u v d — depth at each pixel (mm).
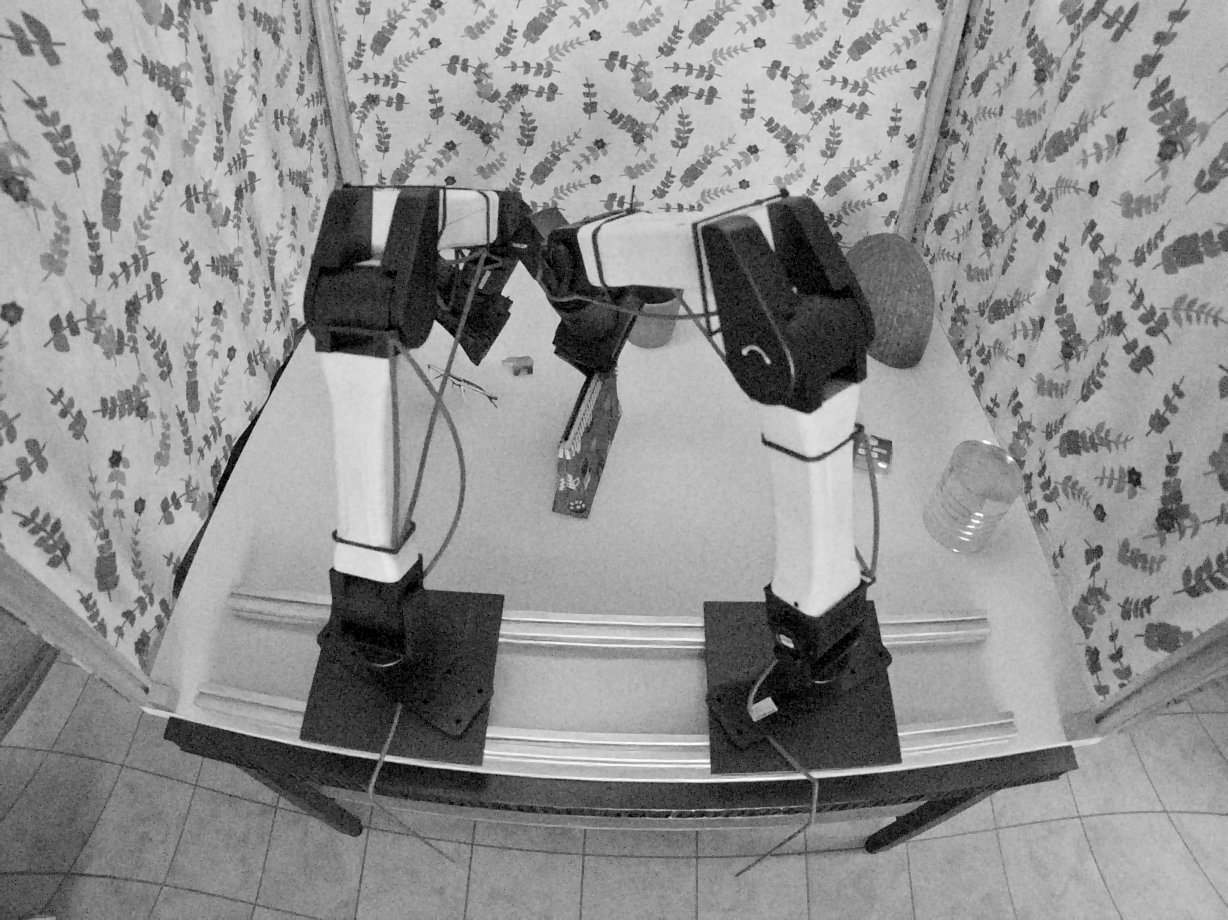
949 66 981
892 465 900
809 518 488
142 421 676
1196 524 525
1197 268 519
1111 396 660
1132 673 587
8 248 458
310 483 873
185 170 705
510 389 1004
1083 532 713
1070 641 695
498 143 1197
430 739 602
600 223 553
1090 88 651
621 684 686
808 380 416
